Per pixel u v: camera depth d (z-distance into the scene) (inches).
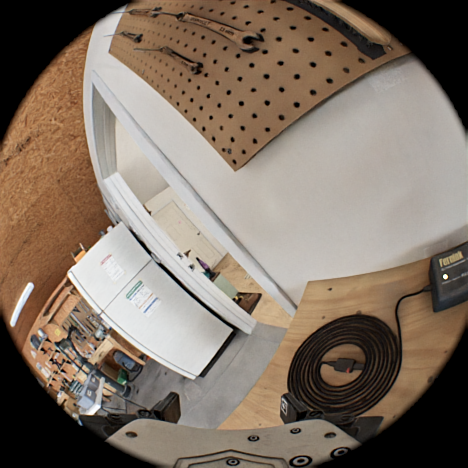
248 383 32.91
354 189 6.61
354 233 8.08
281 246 12.79
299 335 9.31
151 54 4.94
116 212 56.32
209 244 162.19
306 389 5.01
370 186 5.89
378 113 3.43
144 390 45.25
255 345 47.10
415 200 4.24
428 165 2.75
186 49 4.40
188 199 14.87
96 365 42.14
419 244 4.92
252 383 32.24
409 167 3.74
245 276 98.51
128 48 4.34
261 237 13.49
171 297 49.33
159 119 10.59
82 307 72.19
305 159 7.34
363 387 2.80
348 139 5.27
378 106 3.20
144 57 5.21
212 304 49.97
